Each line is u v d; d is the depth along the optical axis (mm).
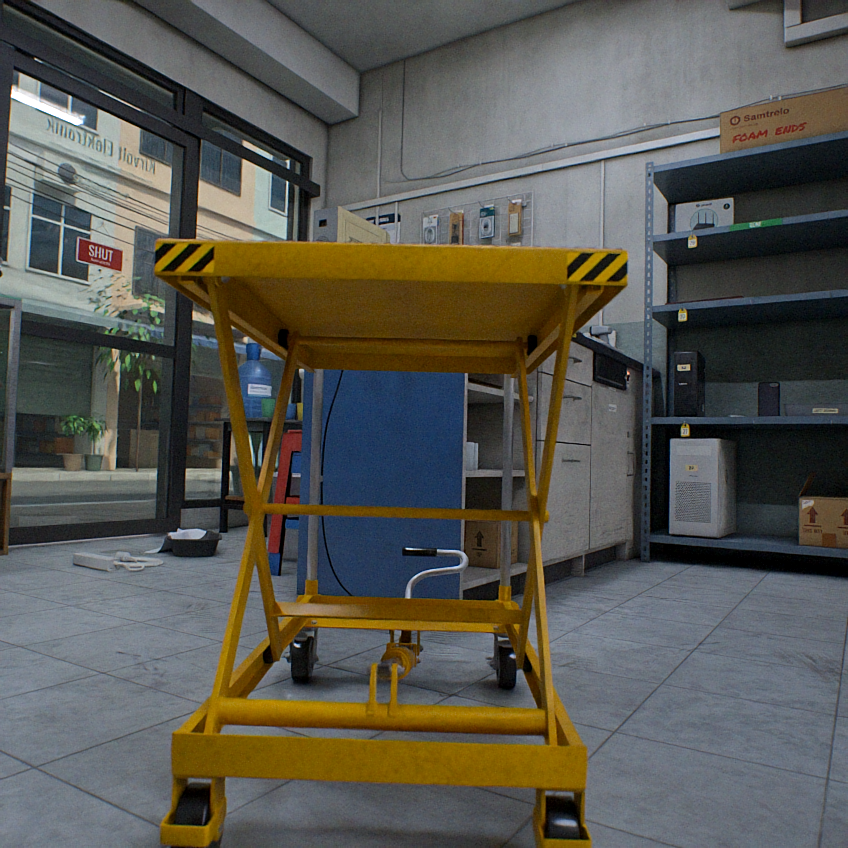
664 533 3214
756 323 3335
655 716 1203
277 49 4068
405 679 1372
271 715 733
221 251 684
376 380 2048
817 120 2882
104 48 3454
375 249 681
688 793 920
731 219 3218
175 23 3730
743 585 2566
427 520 1930
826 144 2856
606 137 3796
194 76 3892
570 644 1670
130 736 1055
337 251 682
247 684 974
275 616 1013
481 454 2400
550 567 2522
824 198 3225
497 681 1346
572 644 1671
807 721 1192
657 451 3564
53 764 951
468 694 1294
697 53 3563
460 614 1015
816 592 2454
